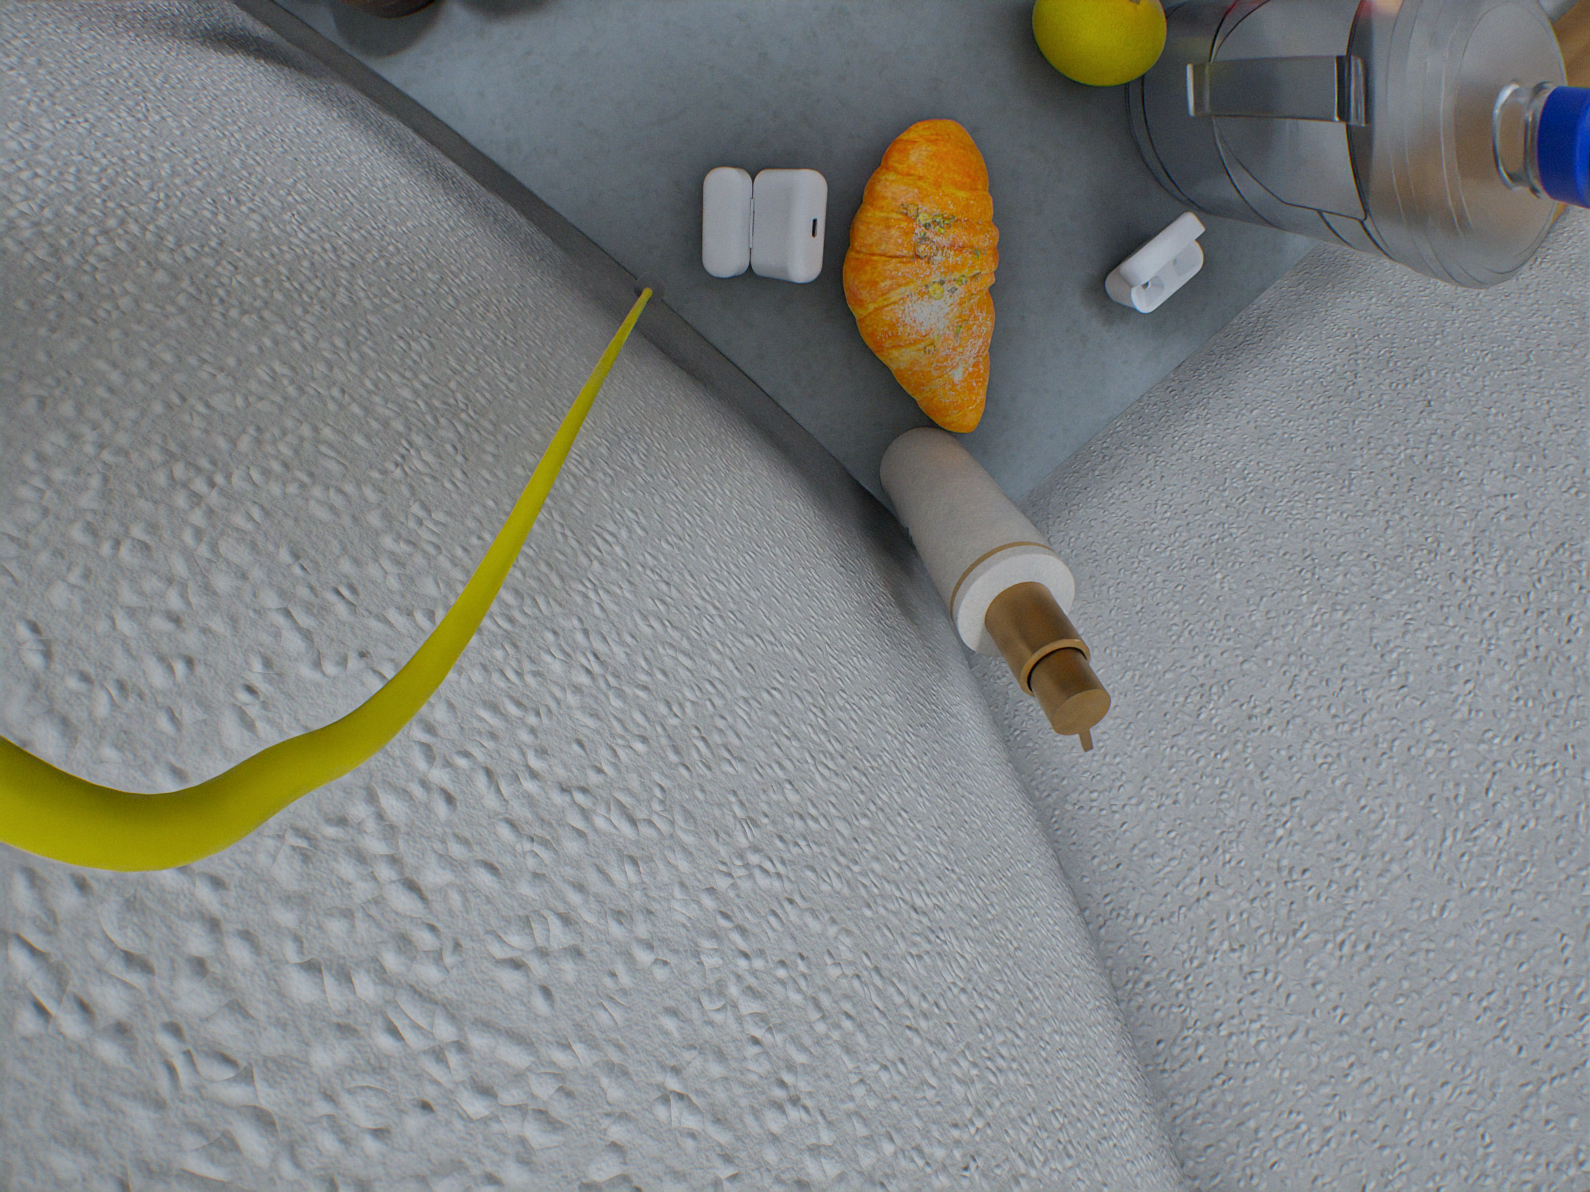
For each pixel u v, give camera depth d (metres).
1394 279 0.273
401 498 0.110
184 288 0.085
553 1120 0.060
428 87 0.211
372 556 0.096
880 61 0.235
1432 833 0.162
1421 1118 0.109
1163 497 0.351
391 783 0.075
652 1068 0.075
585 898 0.088
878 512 0.510
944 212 0.251
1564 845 0.115
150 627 0.056
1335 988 0.162
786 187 0.245
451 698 0.093
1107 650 0.328
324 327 0.118
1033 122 0.257
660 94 0.235
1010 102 0.250
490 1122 0.054
